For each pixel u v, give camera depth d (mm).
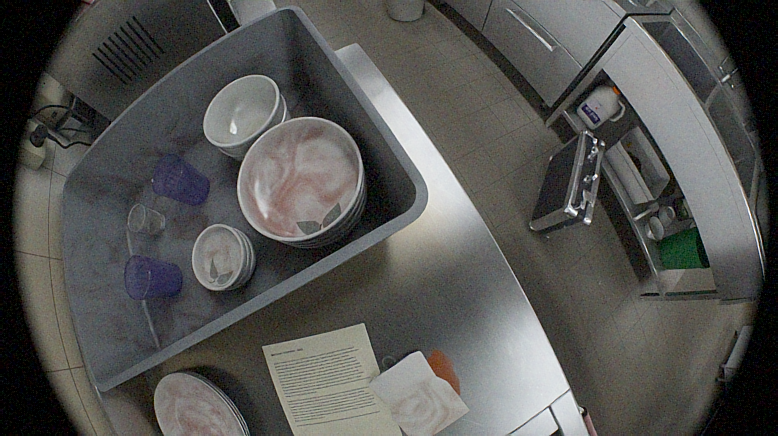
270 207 314
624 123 1179
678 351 1034
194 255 315
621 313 1126
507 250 1217
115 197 357
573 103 1194
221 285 317
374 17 1585
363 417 317
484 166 1314
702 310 1085
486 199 1274
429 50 1501
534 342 339
